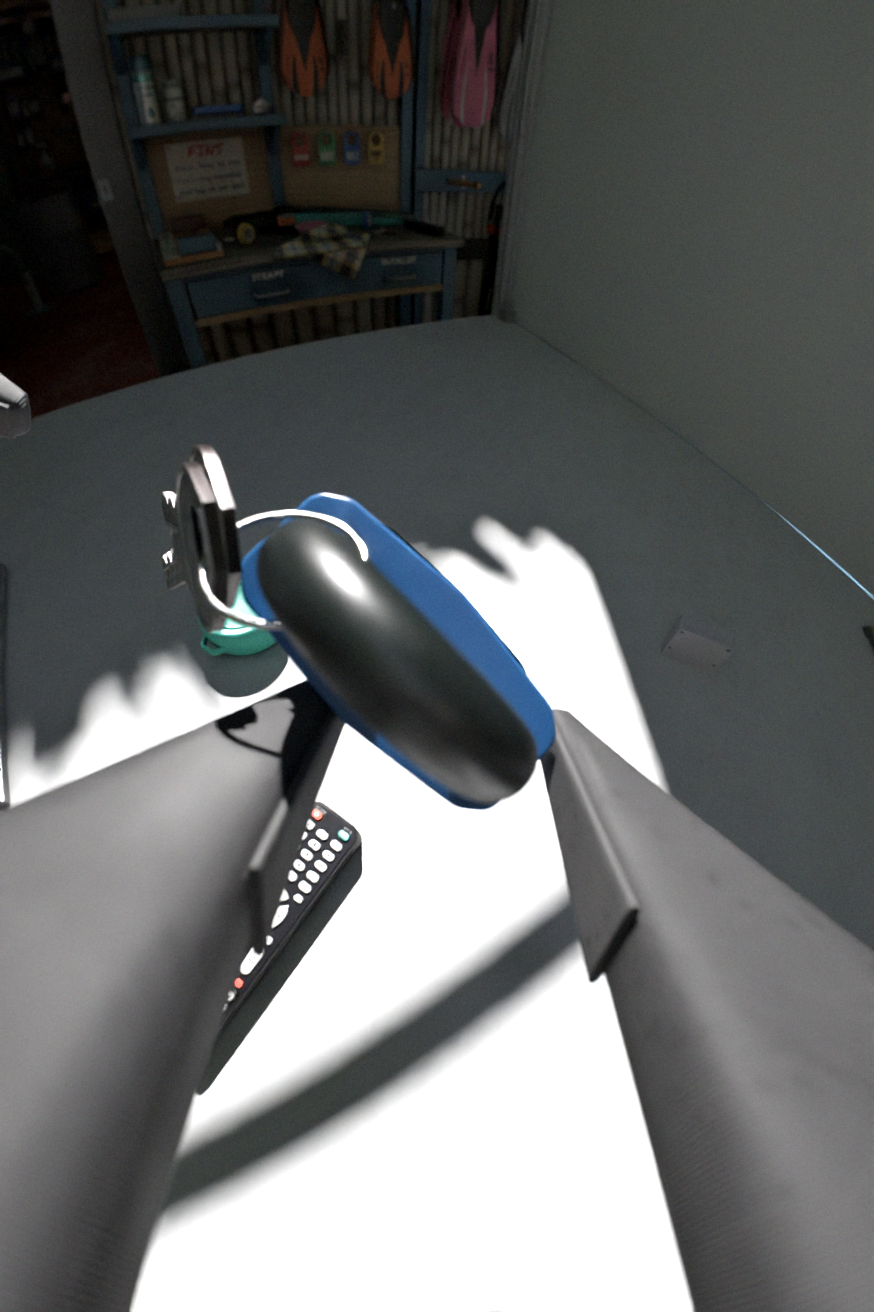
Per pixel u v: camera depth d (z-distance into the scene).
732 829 0.372
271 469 0.570
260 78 0.961
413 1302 0.169
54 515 0.482
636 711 0.430
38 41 1.838
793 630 0.519
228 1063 0.236
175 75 0.865
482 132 1.428
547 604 0.493
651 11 0.424
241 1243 0.175
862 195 0.382
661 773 0.396
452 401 0.718
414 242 1.256
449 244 1.314
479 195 1.618
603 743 0.067
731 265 0.547
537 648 0.458
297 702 0.057
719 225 0.531
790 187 0.437
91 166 0.919
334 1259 0.179
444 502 0.568
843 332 0.474
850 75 0.320
